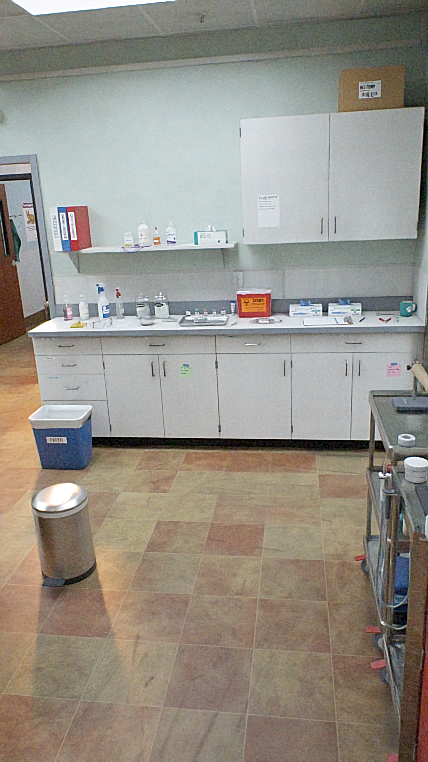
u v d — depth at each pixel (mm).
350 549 2889
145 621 2466
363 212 3598
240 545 2968
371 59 3626
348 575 2695
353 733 1910
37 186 4157
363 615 2437
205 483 3630
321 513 3226
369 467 2561
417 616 1418
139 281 4276
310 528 3087
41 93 3970
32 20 3290
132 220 4146
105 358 3984
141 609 2540
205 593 2621
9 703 2092
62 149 4064
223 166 3946
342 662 2200
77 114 3978
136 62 3824
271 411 3929
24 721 2016
